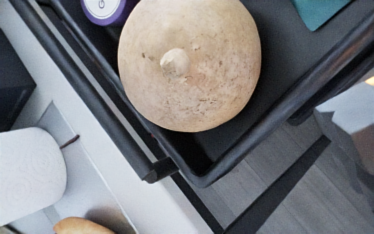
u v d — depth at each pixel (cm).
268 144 115.7
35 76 48.1
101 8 35.1
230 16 23.8
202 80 23.7
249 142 27.6
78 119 44.7
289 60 28.7
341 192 105.6
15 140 44.2
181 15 23.3
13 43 49.5
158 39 23.4
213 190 130.2
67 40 50.9
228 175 125.7
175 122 26.4
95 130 43.3
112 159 42.6
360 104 5.4
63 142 47.1
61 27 52.3
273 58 29.4
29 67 48.4
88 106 32.0
